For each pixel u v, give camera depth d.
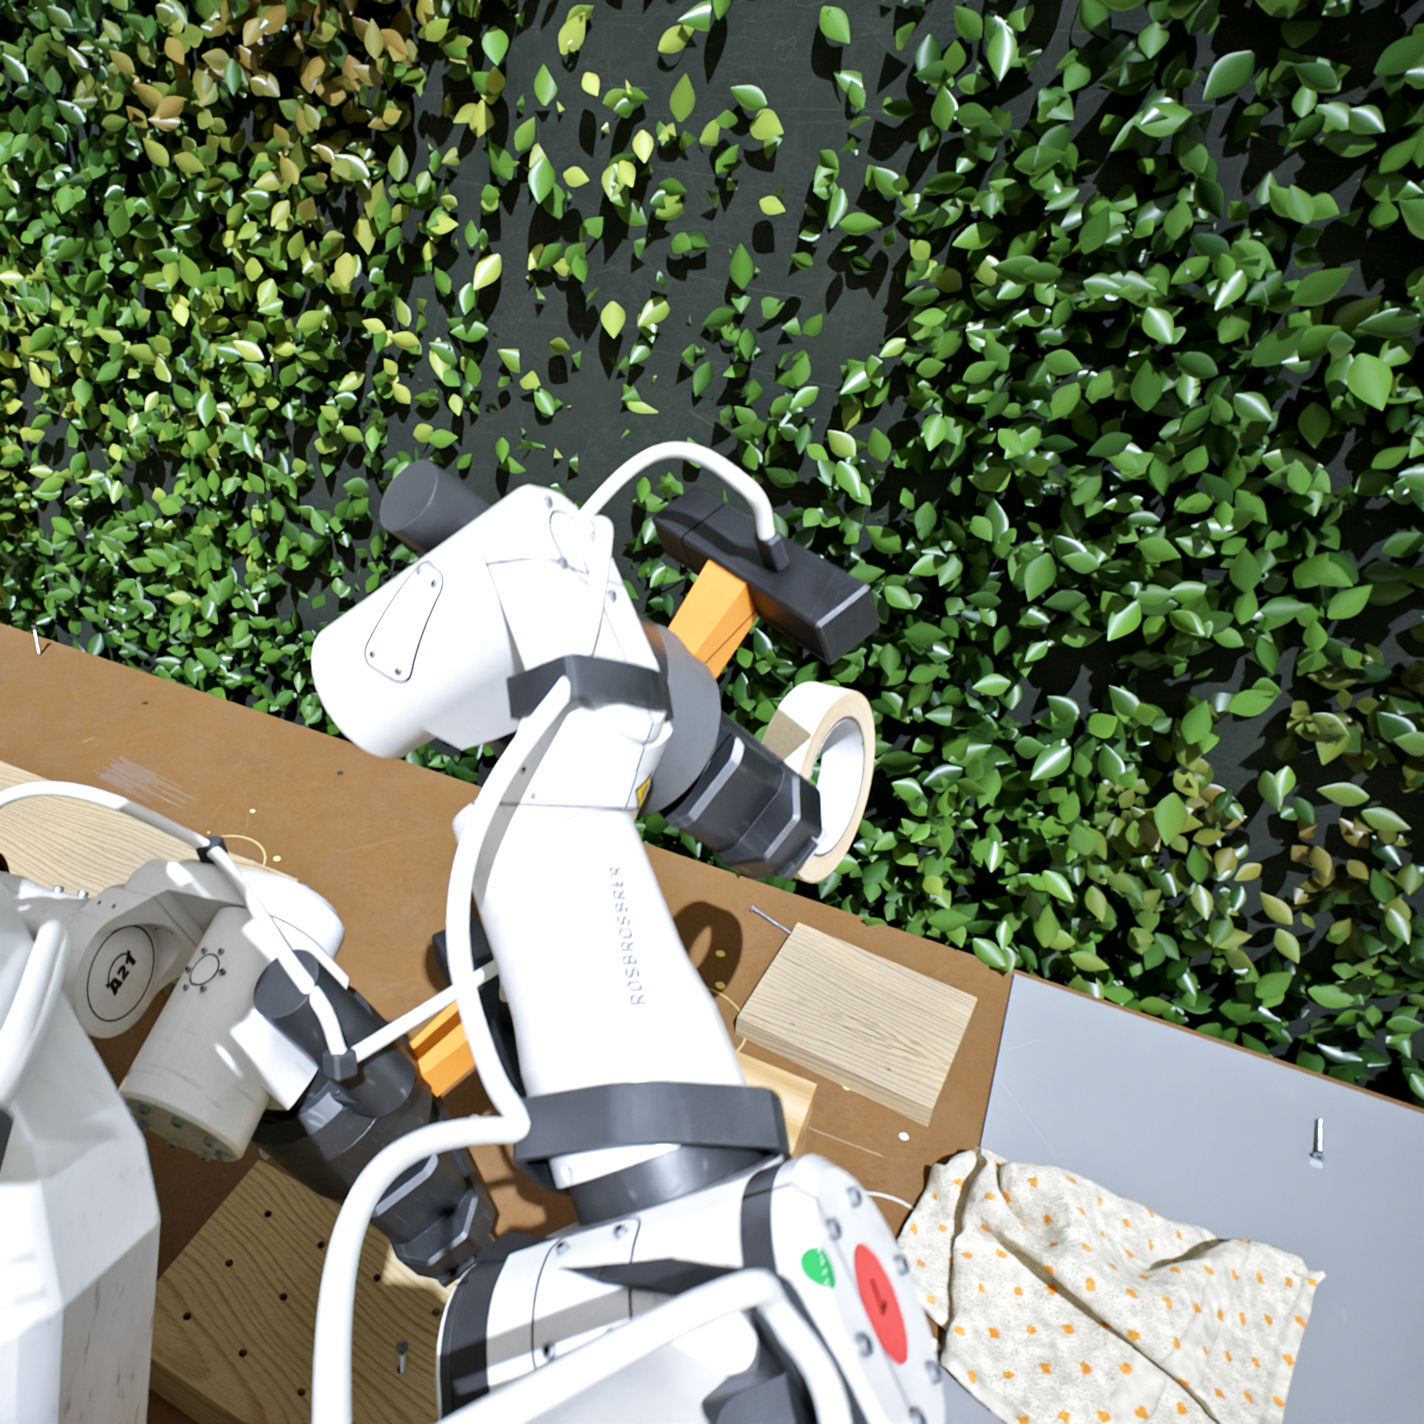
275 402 1.273
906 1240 0.797
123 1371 0.250
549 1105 0.363
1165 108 0.791
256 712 1.424
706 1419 0.268
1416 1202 0.834
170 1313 0.721
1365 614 0.871
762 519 0.491
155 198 1.268
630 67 0.983
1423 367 0.796
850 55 0.896
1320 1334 0.749
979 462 0.948
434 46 1.063
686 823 0.523
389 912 1.104
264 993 0.517
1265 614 0.858
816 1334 0.277
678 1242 0.320
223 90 1.184
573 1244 0.347
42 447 1.563
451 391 1.201
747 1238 0.307
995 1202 0.772
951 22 0.855
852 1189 0.330
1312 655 0.867
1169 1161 0.863
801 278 0.980
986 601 0.953
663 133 0.985
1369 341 0.791
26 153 1.313
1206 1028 0.995
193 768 1.316
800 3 0.900
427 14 1.028
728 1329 0.296
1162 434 0.853
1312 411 0.811
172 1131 0.530
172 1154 0.866
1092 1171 0.855
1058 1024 0.982
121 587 1.524
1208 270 0.830
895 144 0.905
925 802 1.064
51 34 1.231
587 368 1.113
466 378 1.155
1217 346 0.833
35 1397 0.206
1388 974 0.907
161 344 1.300
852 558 1.032
